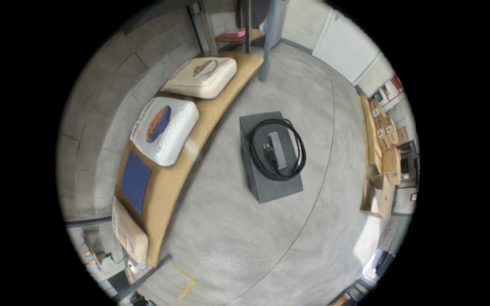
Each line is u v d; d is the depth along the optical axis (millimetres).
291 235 545
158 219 390
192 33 351
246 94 699
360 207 498
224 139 655
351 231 475
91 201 201
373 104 437
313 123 641
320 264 461
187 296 450
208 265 537
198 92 388
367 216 461
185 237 578
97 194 272
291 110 663
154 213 395
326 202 557
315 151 612
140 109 488
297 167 316
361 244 396
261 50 816
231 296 460
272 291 450
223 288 486
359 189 532
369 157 543
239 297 454
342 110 648
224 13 279
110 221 353
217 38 498
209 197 611
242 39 469
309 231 537
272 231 560
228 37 485
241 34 461
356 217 492
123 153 462
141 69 296
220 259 544
